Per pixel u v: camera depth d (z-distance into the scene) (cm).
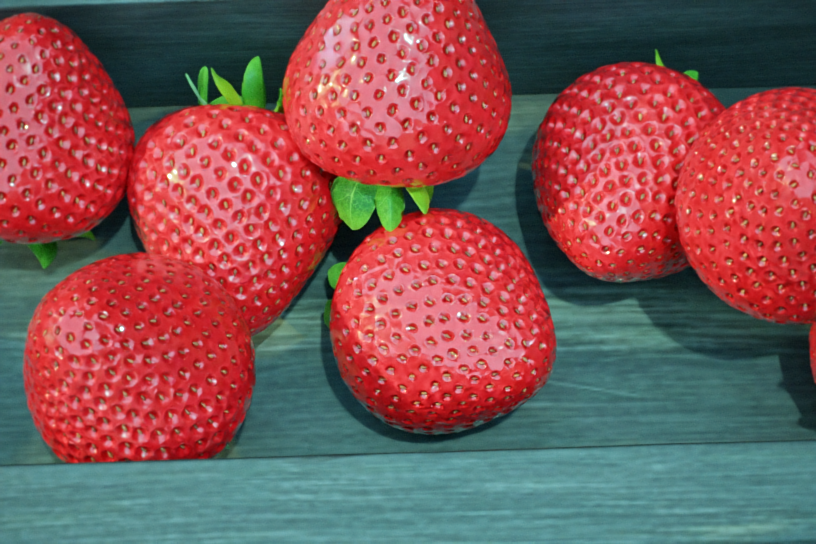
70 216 39.2
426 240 38.2
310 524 35.7
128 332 35.7
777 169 34.9
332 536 35.6
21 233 39.1
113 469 36.1
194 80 42.5
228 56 41.6
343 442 40.8
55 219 39.0
